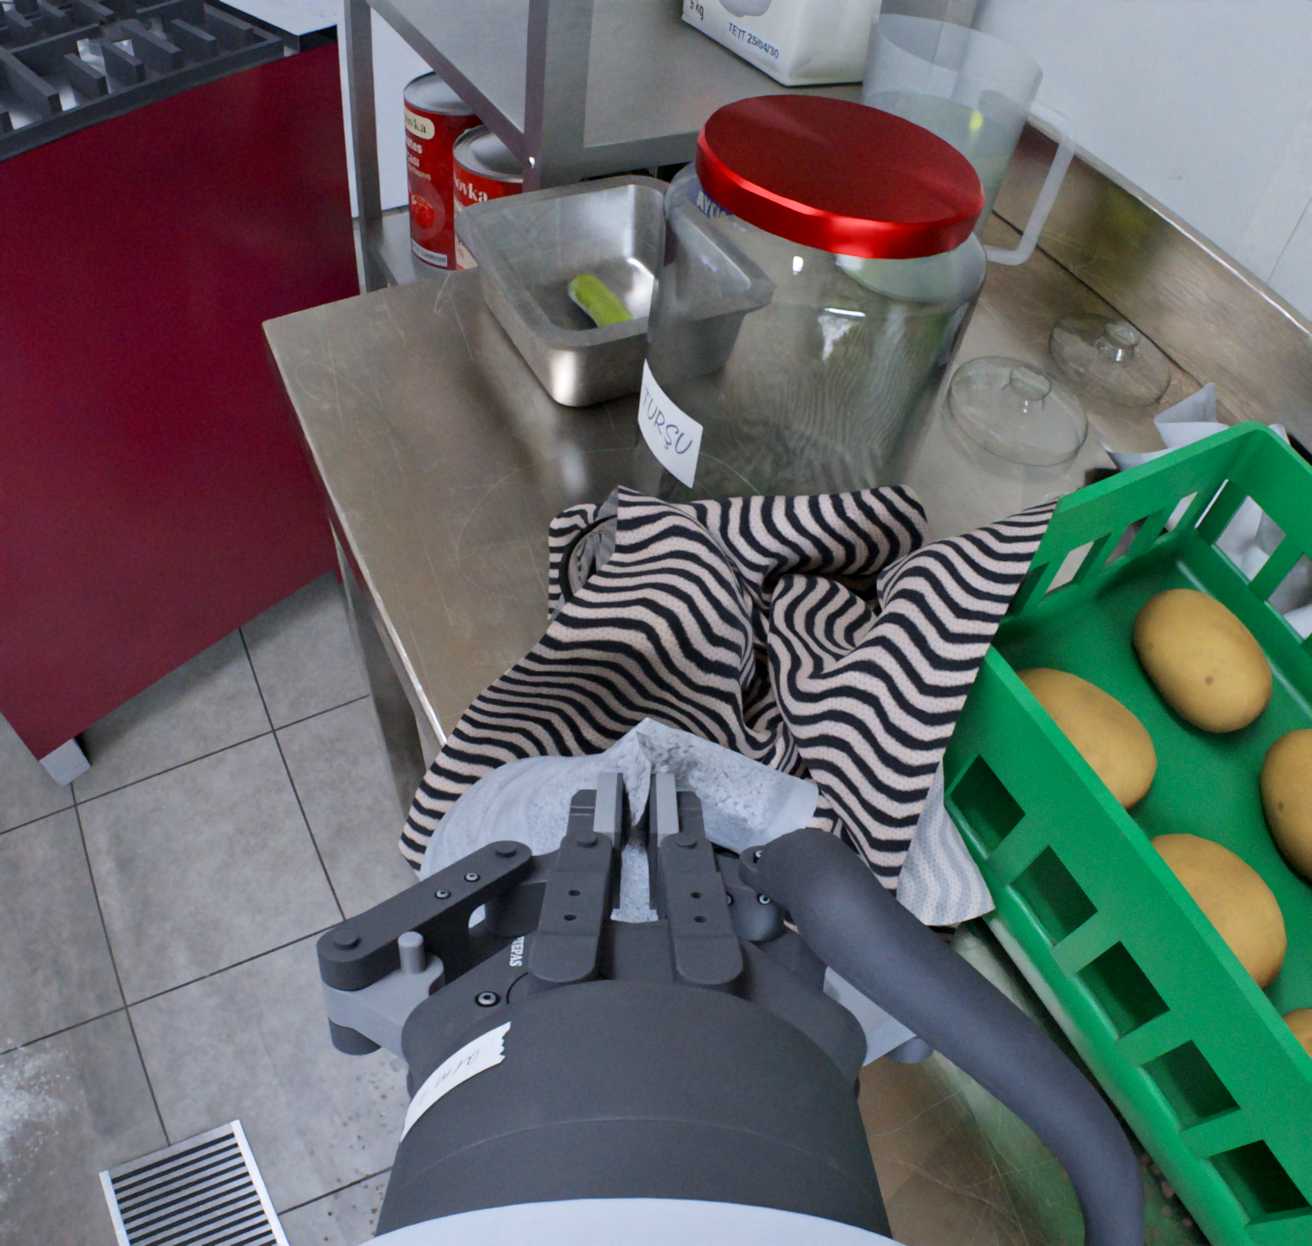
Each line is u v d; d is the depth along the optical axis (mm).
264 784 1371
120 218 889
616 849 237
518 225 641
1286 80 580
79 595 1144
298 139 997
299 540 1420
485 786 394
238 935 1225
